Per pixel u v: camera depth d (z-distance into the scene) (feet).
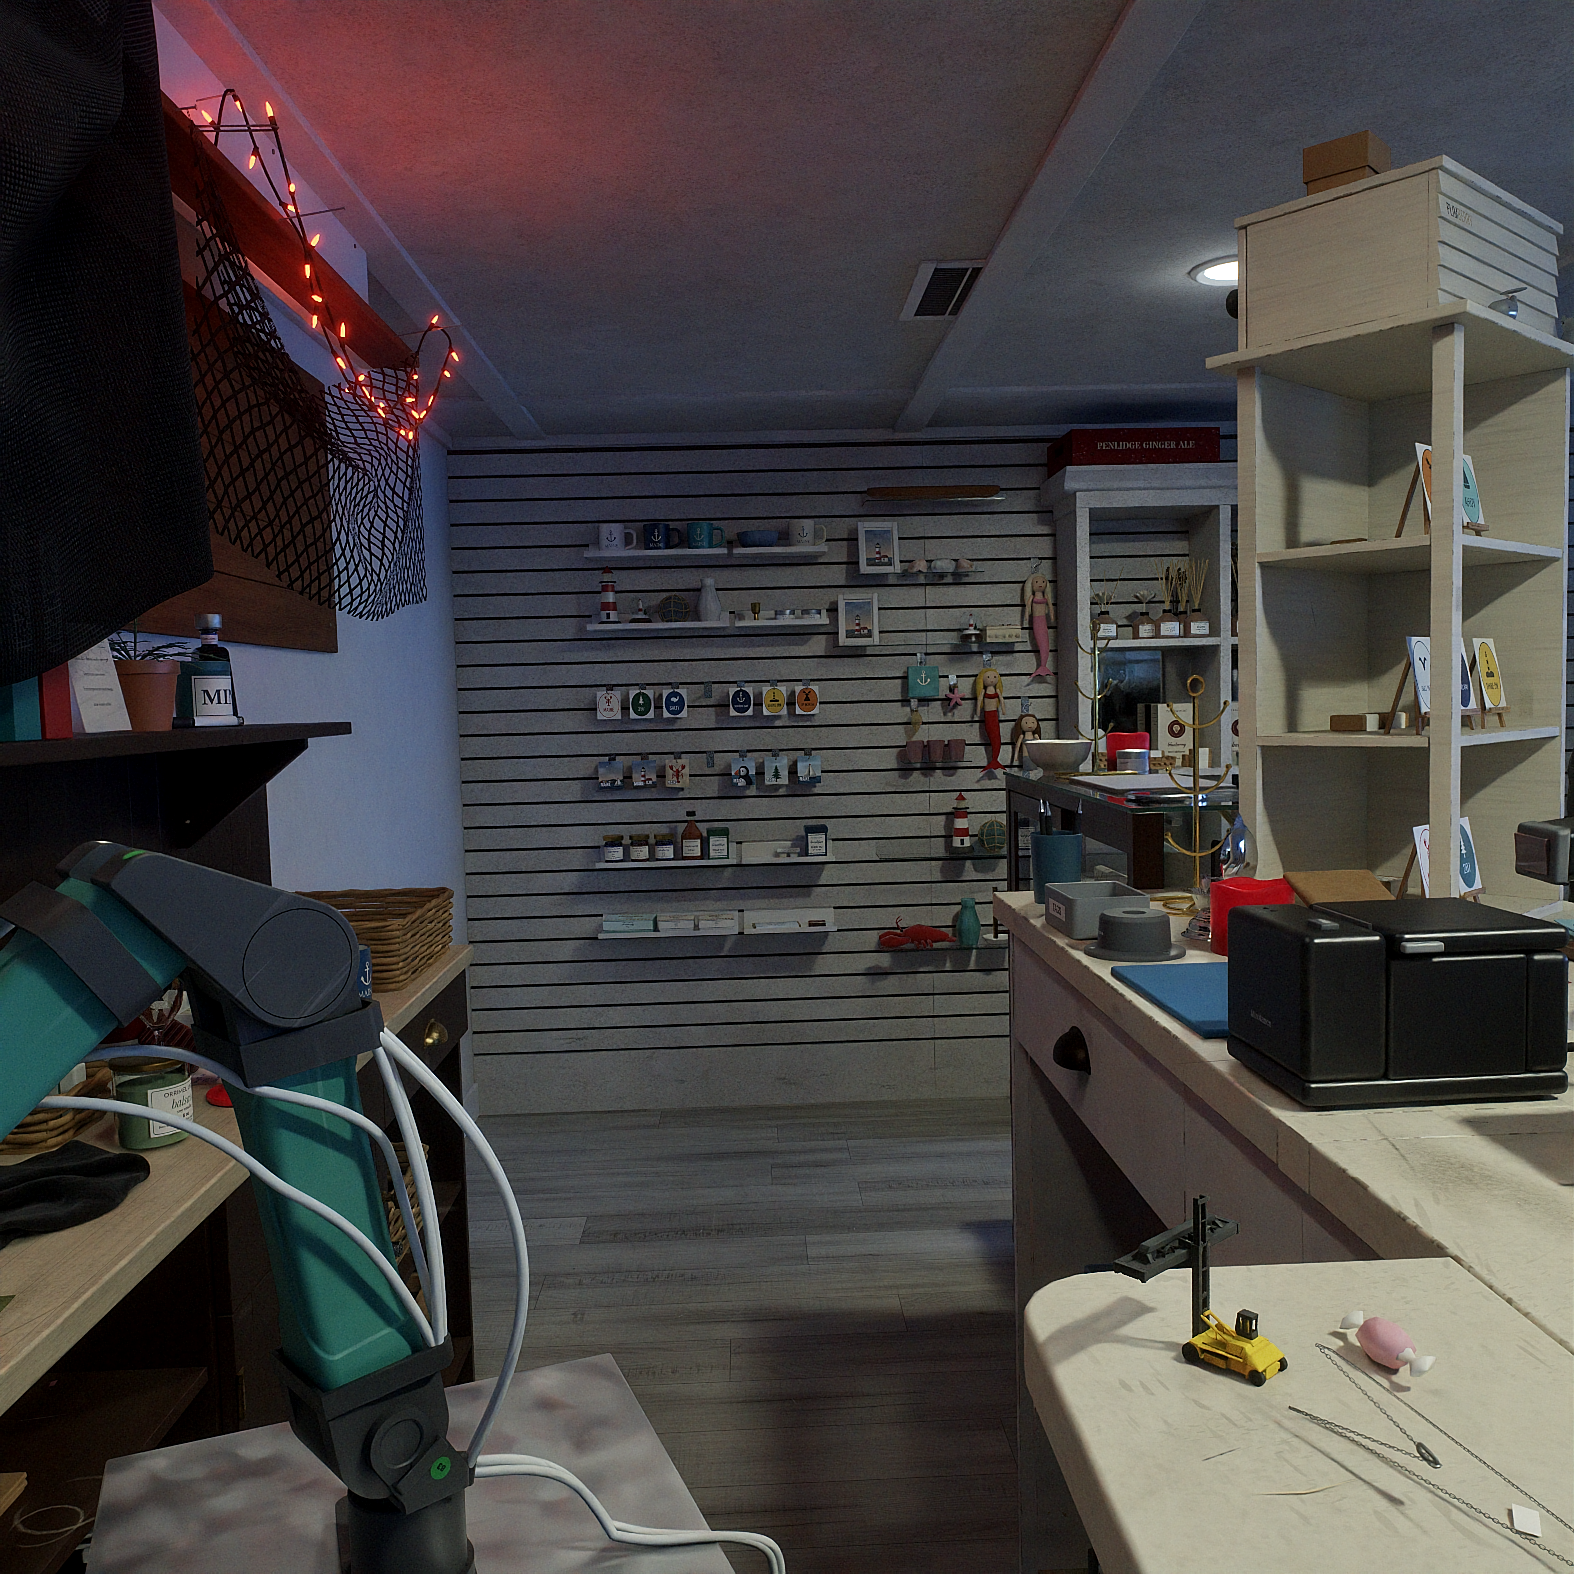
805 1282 10.329
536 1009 14.700
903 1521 7.316
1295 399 5.481
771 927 14.357
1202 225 8.318
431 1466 2.336
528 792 14.529
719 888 14.731
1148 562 14.596
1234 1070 3.355
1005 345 11.086
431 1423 2.333
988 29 5.781
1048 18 5.700
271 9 5.457
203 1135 2.141
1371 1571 1.454
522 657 14.427
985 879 14.830
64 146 3.515
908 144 6.970
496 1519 2.692
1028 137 6.923
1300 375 5.353
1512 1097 3.080
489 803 14.578
